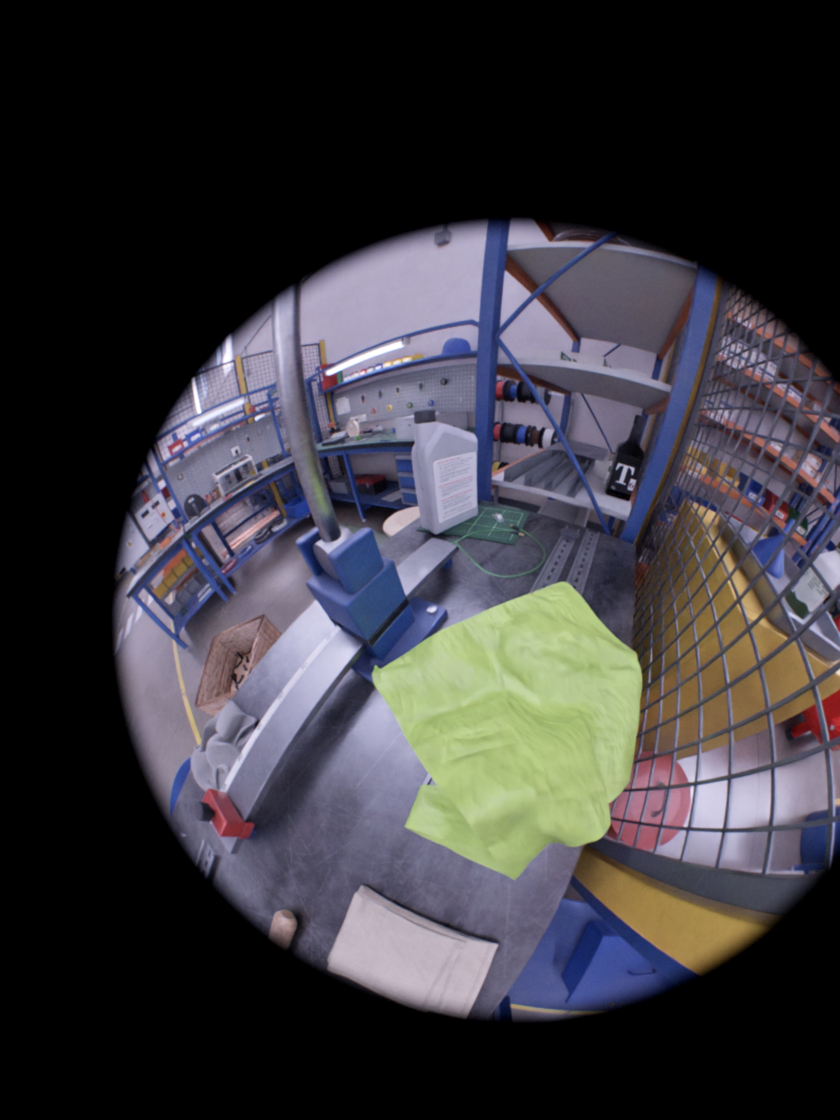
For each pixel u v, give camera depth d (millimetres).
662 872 125
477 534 504
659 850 634
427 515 463
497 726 215
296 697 200
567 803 156
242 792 113
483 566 438
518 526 540
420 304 814
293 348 50
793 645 254
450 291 717
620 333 523
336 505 2359
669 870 120
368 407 1684
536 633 312
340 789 187
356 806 179
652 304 239
